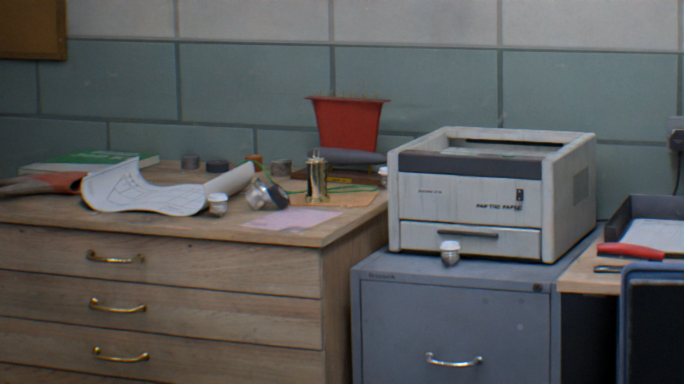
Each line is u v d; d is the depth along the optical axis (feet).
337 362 10.866
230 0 13.120
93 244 11.090
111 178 11.826
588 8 12.145
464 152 11.049
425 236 11.055
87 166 12.681
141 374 11.083
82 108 13.701
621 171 12.200
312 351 10.618
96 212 11.287
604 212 12.278
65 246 11.170
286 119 13.073
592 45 12.167
